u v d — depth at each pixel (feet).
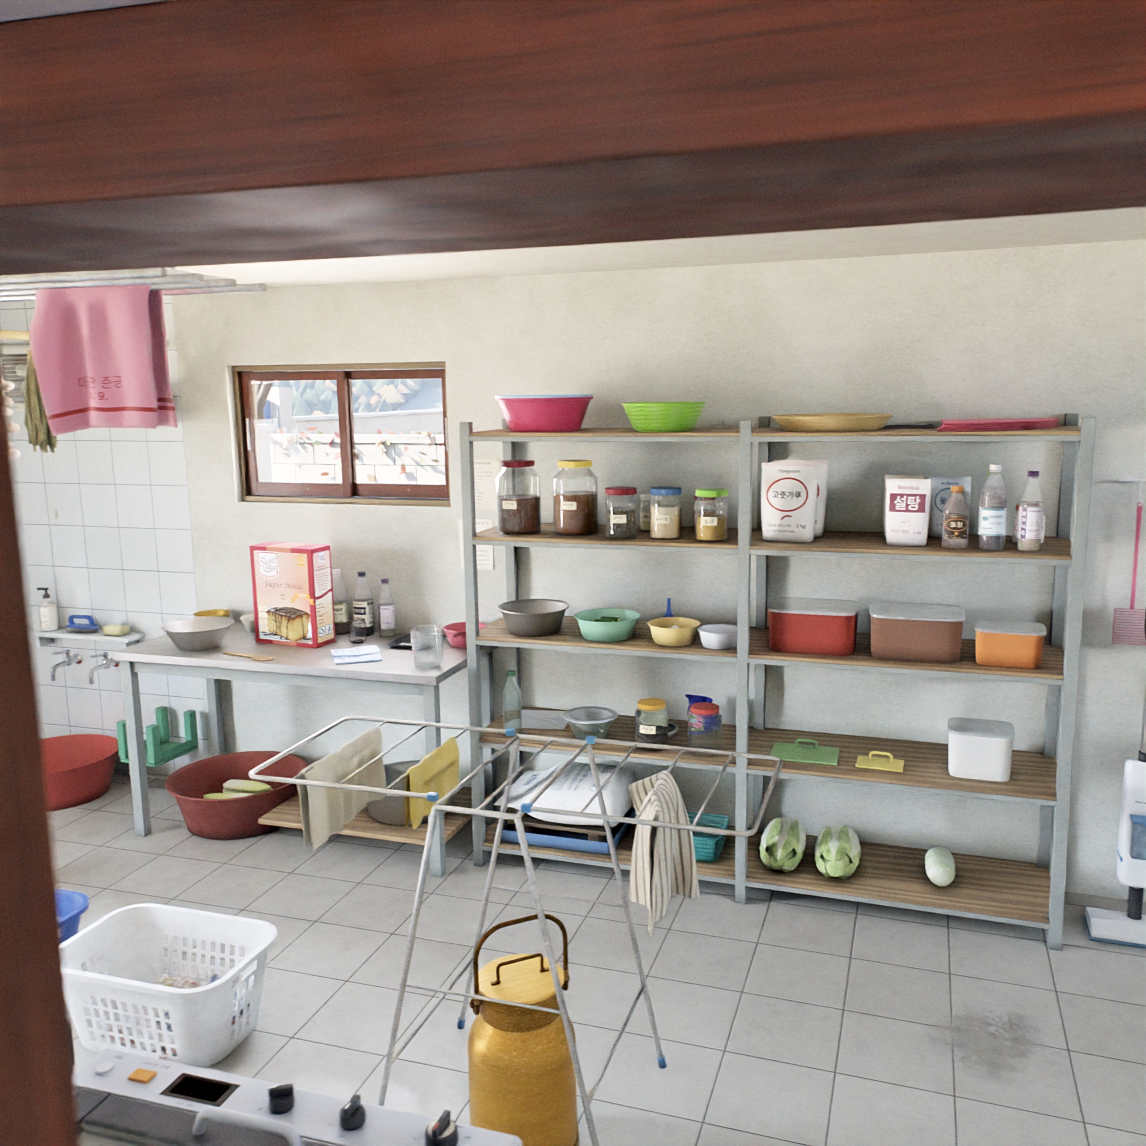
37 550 16.766
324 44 0.804
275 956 11.455
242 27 0.823
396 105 0.794
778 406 12.764
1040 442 11.927
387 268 12.557
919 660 11.516
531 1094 7.976
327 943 11.695
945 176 0.838
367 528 14.839
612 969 11.075
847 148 0.730
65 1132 1.663
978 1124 8.767
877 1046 9.770
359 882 13.111
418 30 0.779
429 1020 10.249
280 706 15.818
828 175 0.822
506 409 12.532
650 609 13.716
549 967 8.393
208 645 14.119
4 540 1.499
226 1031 9.683
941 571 12.493
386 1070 8.359
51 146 0.896
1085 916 12.008
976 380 12.026
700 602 13.487
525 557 14.151
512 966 8.416
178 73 0.847
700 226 1.070
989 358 11.946
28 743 1.554
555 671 14.295
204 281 8.895
